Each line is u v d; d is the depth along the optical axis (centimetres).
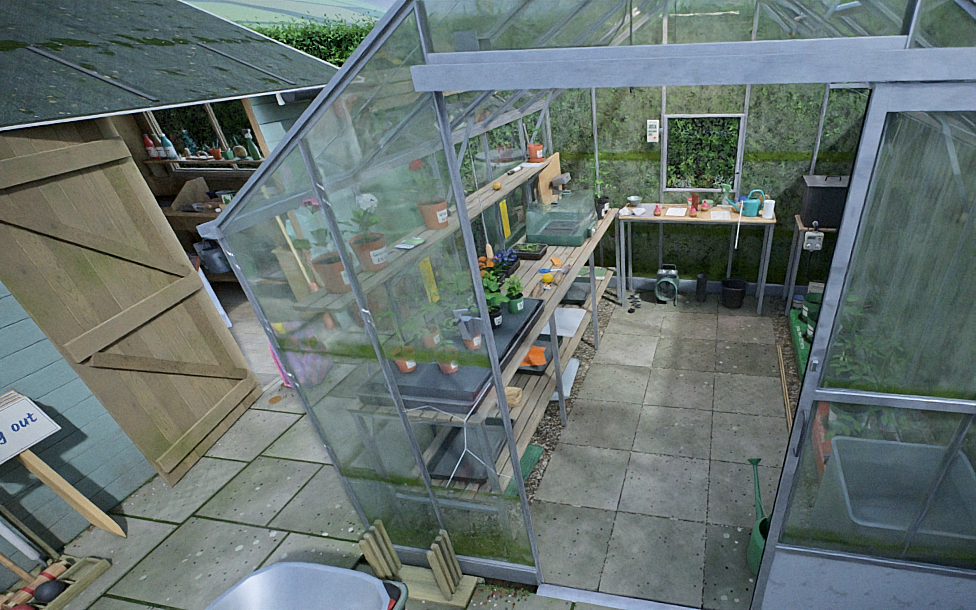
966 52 82.8
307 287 411.4
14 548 223.6
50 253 214.9
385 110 438.9
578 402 321.3
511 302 235.5
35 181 210.3
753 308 421.9
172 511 256.6
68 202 222.8
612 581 214.9
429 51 103.2
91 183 232.9
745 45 91.3
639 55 95.4
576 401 322.3
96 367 232.2
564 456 280.1
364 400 192.7
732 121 390.8
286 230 399.1
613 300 444.3
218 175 447.3
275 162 124.3
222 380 305.8
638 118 405.4
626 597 208.9
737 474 264.3
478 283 133.8
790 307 421.5
